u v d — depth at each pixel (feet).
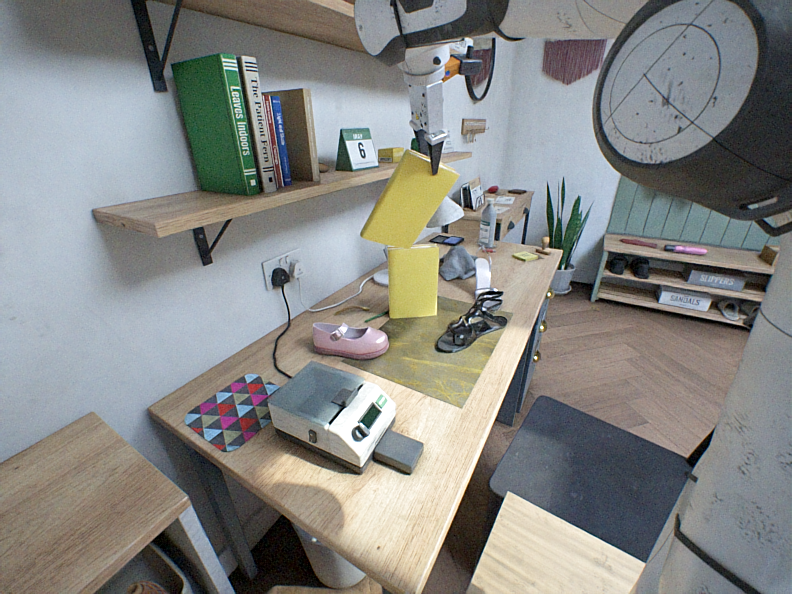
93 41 1.782
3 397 1.772
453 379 2.593
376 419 2.000
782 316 0.575
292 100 2.443
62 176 1.798
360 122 3.848
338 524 1.662
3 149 1.589
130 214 1.767
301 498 1.783
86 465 1.750
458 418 2.253
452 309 3.567
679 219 8.021
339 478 1.883
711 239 7.852
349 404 2.011
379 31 1.294
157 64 2.045
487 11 0.913
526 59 8.376
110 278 2.094
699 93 0.454
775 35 0.393
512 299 3.749
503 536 1.847
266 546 3.742
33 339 1.834
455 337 3.053
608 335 7.316
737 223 7.501
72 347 1.996
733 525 0.637
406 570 1.480
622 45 0.551
